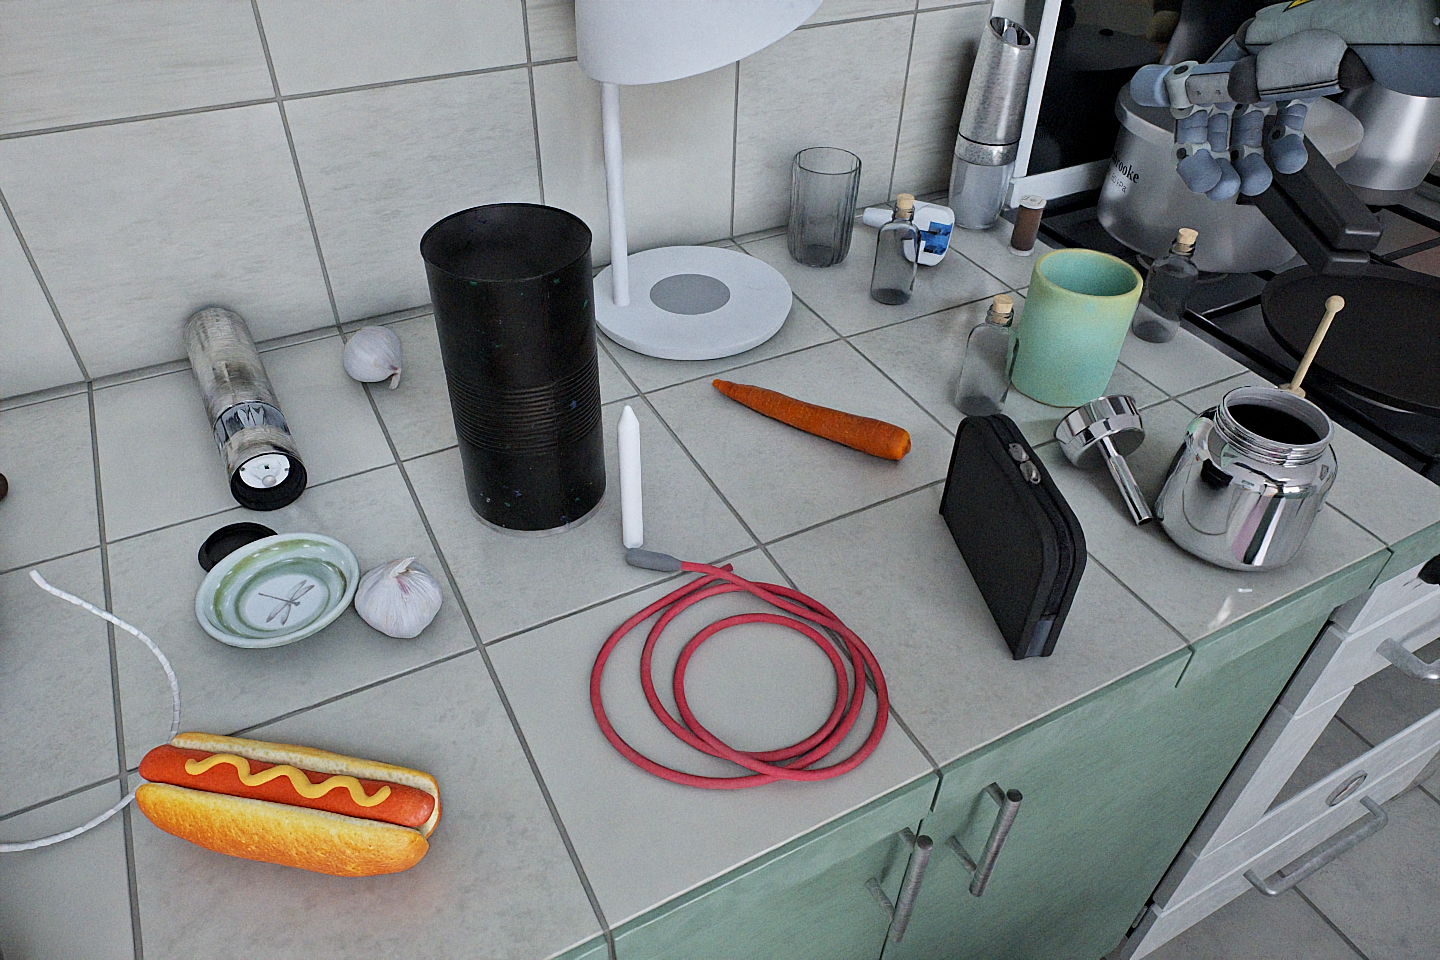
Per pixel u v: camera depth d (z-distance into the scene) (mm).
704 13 669
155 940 468
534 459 638
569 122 870
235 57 720
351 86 769
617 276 870
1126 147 1003
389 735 558
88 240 746
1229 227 960
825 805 531
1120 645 621
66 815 515
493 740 557
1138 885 1130
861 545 684
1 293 739
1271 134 458
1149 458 766
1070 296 751
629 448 618
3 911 476
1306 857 1489
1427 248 1078
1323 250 787
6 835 506
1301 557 686
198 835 477
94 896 483
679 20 671
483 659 601
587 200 924
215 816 474
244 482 690
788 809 528
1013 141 997
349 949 467
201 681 583
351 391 807
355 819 470
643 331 858
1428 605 931
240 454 669
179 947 466
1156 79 432
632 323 868
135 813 517
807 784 540
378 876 494
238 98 737
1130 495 707
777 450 762
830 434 759
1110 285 808
